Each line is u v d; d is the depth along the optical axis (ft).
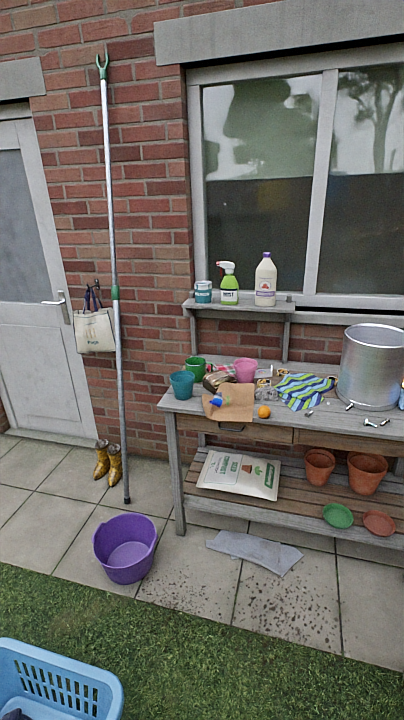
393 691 4.256
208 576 5.596
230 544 6.061
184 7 4.495
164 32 4.651
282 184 9.388
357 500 5.911
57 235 6.328
